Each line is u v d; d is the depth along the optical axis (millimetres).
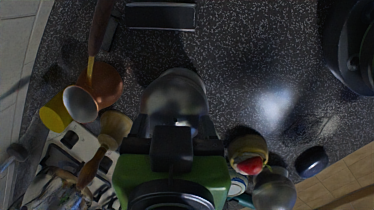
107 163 424
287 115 326
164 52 291
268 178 372
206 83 312
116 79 309
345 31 195
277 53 270
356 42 199
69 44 298
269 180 365
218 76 303
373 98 283
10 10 163
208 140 180
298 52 264
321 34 243
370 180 1695
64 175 419
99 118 382
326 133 337
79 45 297
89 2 256
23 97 308
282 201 328
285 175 397
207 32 268
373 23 166
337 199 1923
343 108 303
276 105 318
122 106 357
